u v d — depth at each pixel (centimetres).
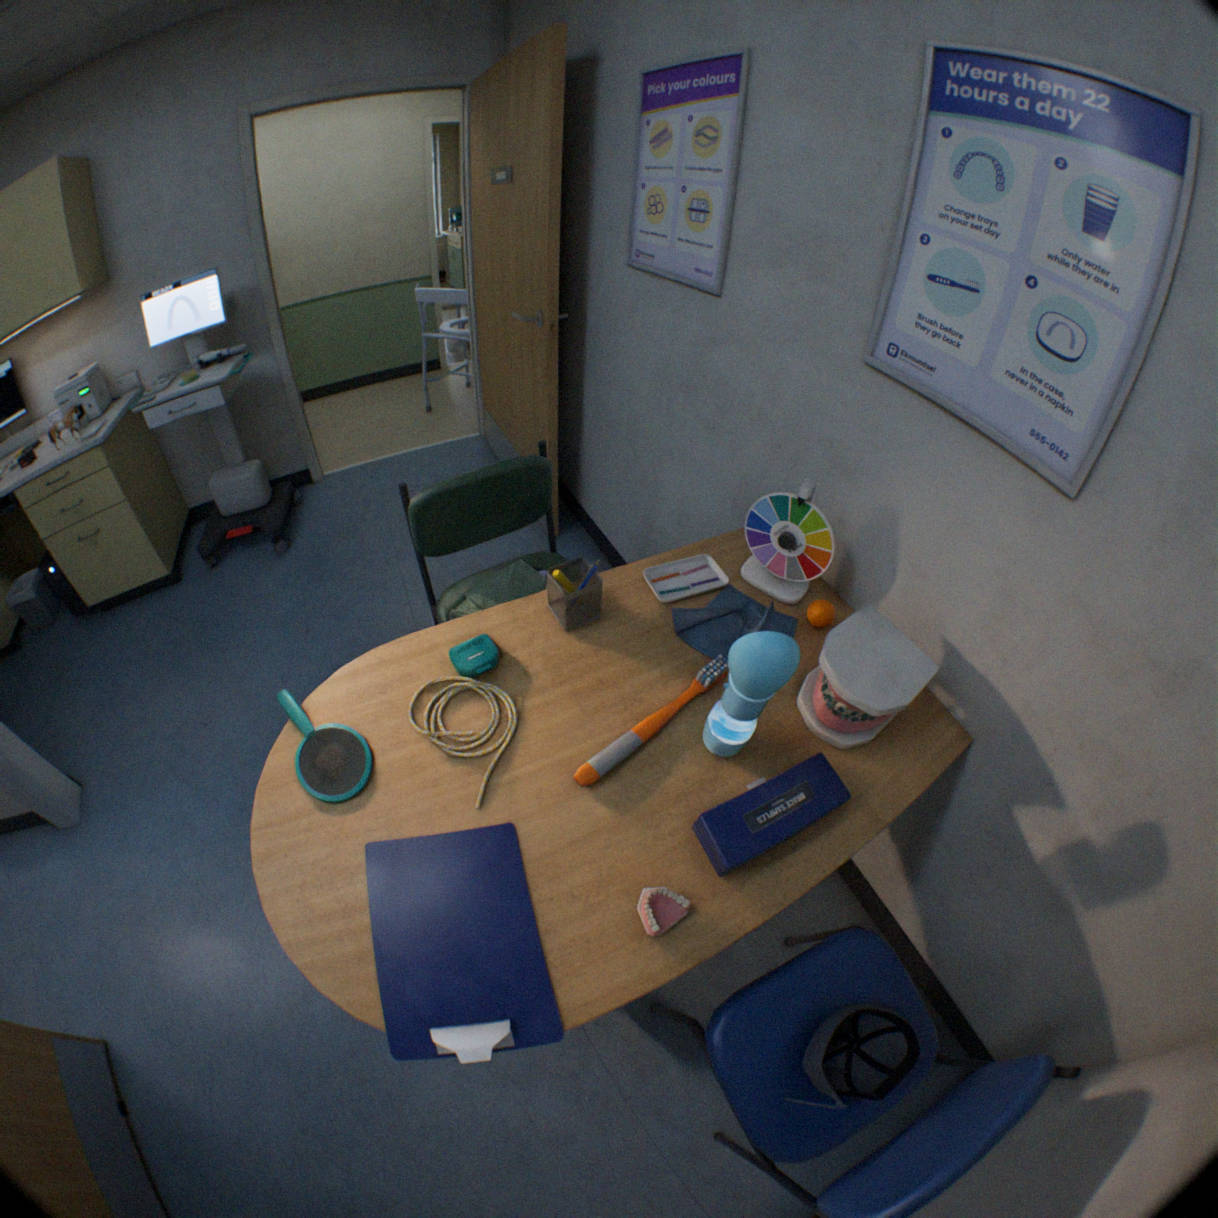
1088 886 49.8
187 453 202.0
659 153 98.7
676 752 74.8
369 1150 58.1
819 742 76.1
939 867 86.9
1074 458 47.4
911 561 82.1
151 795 118.8
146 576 174.8
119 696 143.5
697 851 63.2
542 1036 43.8
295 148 206.0
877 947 69.2
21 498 113.0
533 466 123.7
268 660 167.2
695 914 56.6
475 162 168.1
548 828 65.0
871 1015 58.2
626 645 89.8
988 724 72.0
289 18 84.6
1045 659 59.3
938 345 62.1
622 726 77.8
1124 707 45.7
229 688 155.8
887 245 62.4
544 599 97.0
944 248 53.3
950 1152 22.6
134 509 155.7
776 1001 63.9
